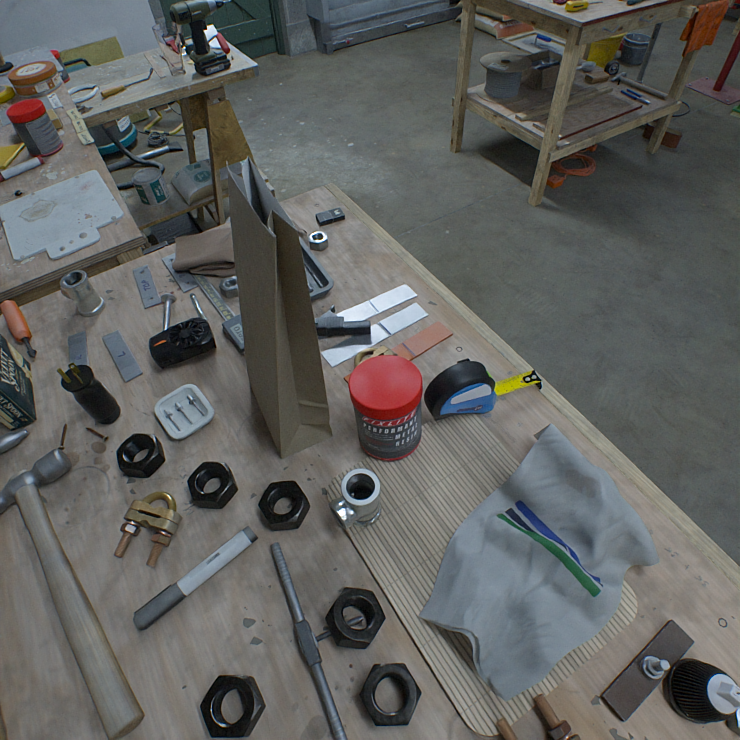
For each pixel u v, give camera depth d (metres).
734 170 2.443
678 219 2.207
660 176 2.425
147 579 0.478
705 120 2.773
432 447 0.548
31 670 0.430
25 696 0.417
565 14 1.690
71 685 0.422
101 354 0.662
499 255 2.099
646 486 0.512
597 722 0.389
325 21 3.272
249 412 0.593
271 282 0.367
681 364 1.706
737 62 3.289
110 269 0.771
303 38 3.519
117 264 0.845
